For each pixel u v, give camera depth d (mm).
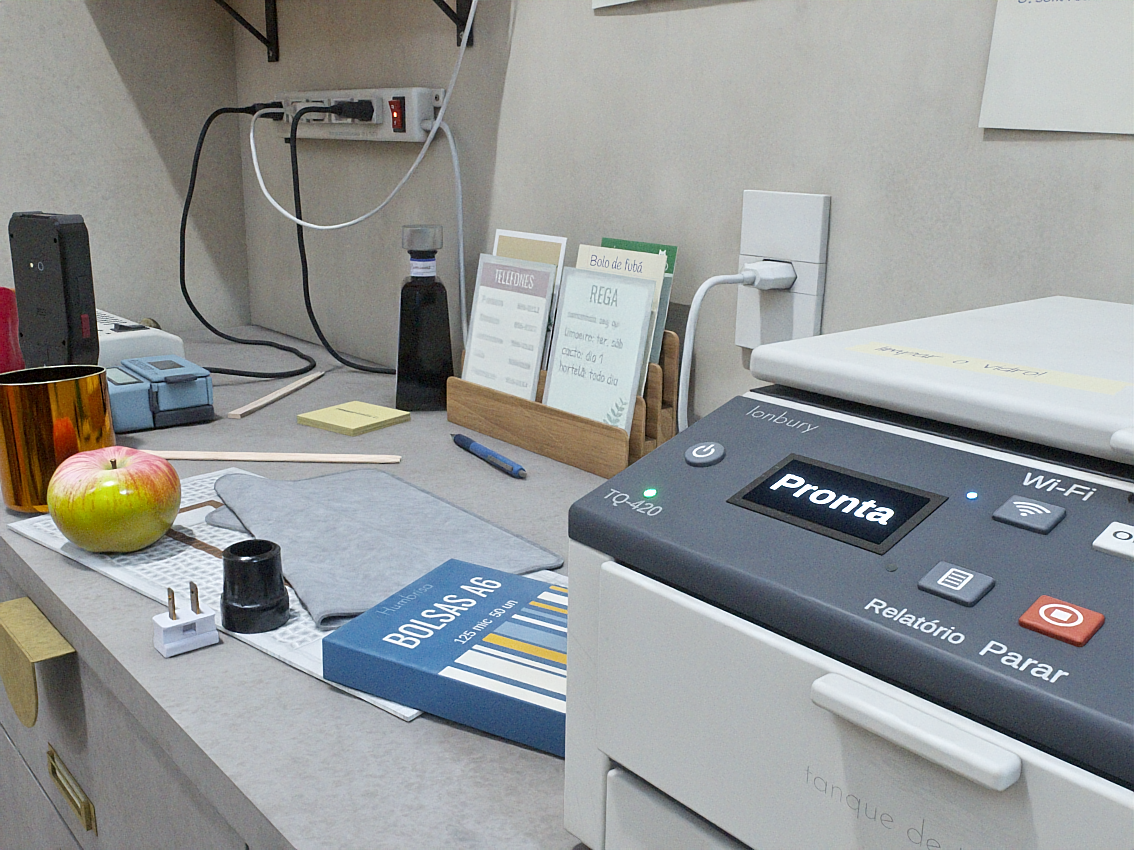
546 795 462
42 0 1308
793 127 797
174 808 544
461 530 758
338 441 978
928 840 283
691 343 770
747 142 832
